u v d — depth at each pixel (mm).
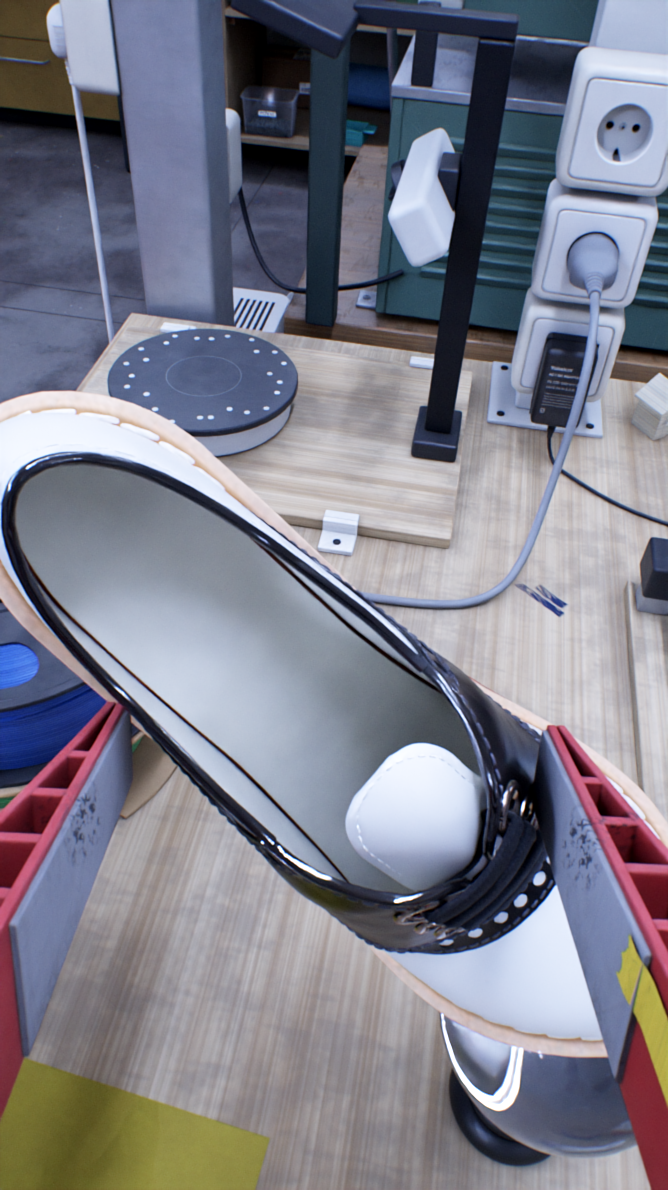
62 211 2893
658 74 602
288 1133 418
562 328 740
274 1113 423
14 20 3128
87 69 800
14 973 124
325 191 940
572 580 695
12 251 2673
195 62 783
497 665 629
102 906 490
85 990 458
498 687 615
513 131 896
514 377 782
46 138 3342
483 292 1021
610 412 867
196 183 858
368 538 717
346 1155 412
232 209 2977
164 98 808
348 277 1148
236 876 507
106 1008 452
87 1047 439
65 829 143
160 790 543
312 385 850
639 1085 125
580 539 731
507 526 737
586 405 866
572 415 638
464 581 688
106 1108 420
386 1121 423
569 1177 411
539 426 836
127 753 185
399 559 702
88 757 163
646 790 548
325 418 812
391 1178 407
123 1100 423
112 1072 432
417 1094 432
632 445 830
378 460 772
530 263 985
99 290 2532
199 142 830
